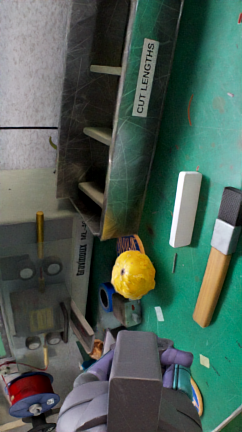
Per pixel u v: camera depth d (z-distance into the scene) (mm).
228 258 242
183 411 83
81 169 462
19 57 618
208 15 227
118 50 379
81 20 333
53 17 599
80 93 392
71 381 1619
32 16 577
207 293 265
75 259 546
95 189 454
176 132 302
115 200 356
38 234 449
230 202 227
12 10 550
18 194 526
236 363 246
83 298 621
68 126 412
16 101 676
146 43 262
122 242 444
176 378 113
